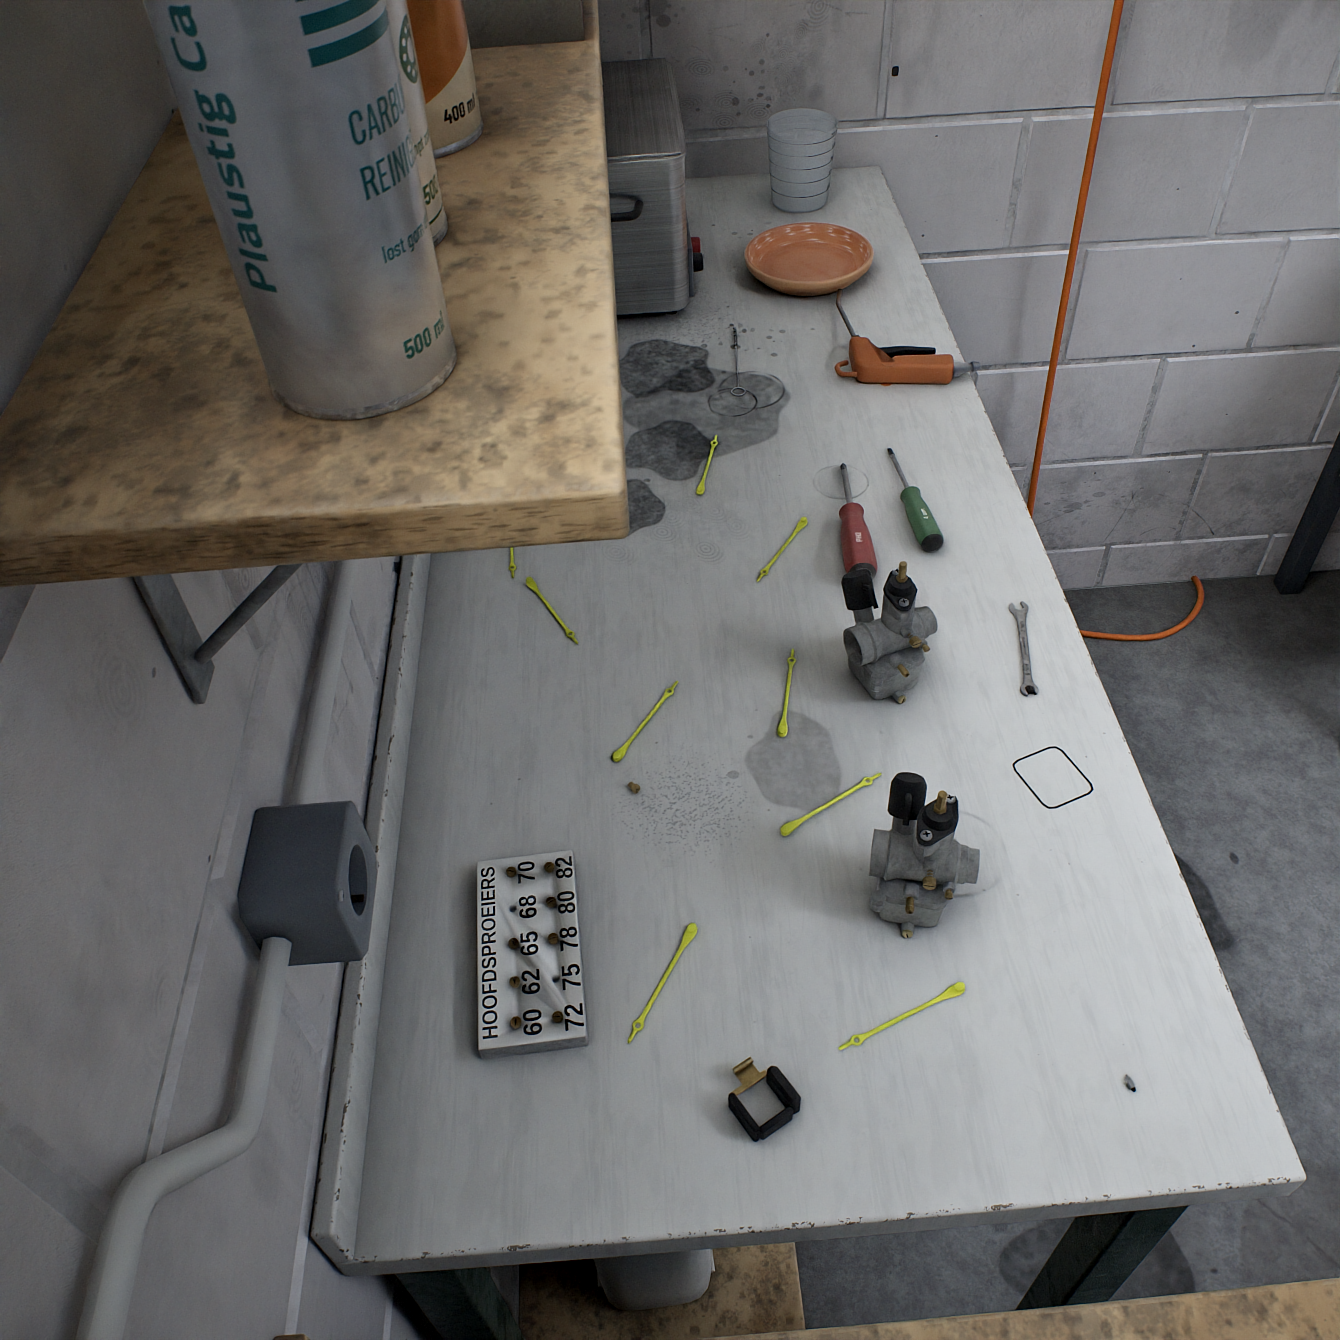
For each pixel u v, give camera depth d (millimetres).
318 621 790
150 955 498
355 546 370
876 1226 711
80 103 489
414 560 1056
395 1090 771
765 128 1647
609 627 1057
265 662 687
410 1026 802
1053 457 2103
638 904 860
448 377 407
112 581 490
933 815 772
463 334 425
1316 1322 635
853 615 1054
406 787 943
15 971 395
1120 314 1896
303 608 759
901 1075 764
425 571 1098
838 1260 1520
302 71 312
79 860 444
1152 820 891
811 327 1385
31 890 409
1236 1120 733
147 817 506
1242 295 1883
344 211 342
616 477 364
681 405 1287
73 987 432
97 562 368
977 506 1150
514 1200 720
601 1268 1162
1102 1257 848
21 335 430
